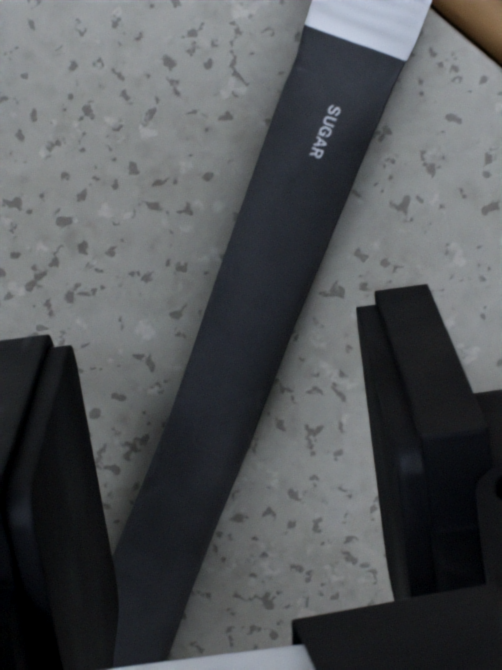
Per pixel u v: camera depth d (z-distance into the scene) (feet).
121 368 0.619
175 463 0.608
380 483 0.502
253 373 0.596
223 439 0.604
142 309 0.612
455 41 0.582
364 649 0.261
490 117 0.590
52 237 0.604
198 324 0.613
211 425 0.602
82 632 0.454
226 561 0.641
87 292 0.610
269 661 0.271
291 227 0.579
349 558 0.641
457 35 0.582
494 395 0.478
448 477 0.394
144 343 0.616
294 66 0.571
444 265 0.606
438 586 0.399
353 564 0.641
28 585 0.405
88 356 0.618
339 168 0.576
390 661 0.254
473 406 0.403
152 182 0.598
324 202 0.579
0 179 0.598
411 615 0.275
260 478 0.631
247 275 0.586
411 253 0.605
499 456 0.436
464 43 0.582
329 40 0.564
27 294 0.611
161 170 0.597
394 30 0.565
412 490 0.399
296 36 0.582
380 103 0.572
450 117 0.590
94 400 0.623
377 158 0.595
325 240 0.586
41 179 0.598
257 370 0.596
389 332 0.465
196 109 0.590
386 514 0.489
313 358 0.617
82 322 0.614
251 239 0.583
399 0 0.561
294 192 0.575
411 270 0.607
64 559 0.439
